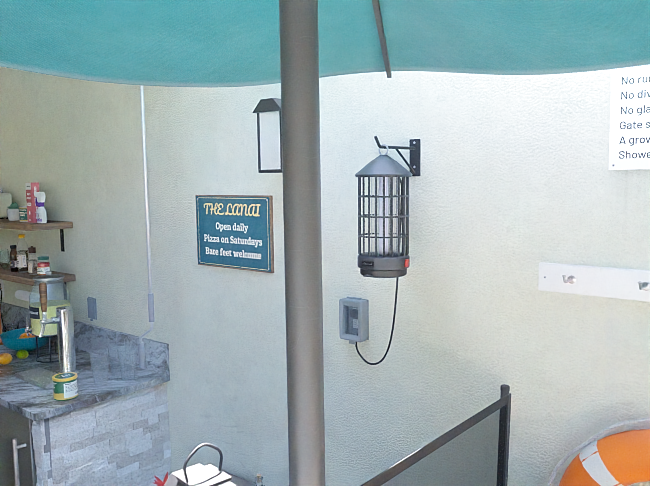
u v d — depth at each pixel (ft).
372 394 7.535
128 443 9.651
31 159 12.345
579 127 5.769
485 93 6.313
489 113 6.304
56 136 11.668
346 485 7.918
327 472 8.102
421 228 6.913
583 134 5.752
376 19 4.727
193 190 9.312
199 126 9.104
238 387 9.053
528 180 6.111
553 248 6.014
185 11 4.116
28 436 8.799
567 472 5.805
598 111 5.653
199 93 9.043
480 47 4.717
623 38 4.112
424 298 6.965
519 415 6.377
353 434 7.775
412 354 7.128
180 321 9.780
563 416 6.092
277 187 8.230
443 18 4.455
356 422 7.728
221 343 9.207
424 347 7.019
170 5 4.039
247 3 4.144
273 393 8.608
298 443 2.144
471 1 4.102
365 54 5.378
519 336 6.305
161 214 9.853
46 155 11.962
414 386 7.147
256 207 8.440
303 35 2.008
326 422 8.040
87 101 10.908
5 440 9.291
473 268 6.560
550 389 6.151
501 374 6.463
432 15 4.478
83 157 11.143
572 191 5.857
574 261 5.900
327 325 7.890
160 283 10.023
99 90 10.646
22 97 12.361
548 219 6.021
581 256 5.856
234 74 5.049
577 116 5.771
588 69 4.601
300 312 2.094
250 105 8.415
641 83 5.404
